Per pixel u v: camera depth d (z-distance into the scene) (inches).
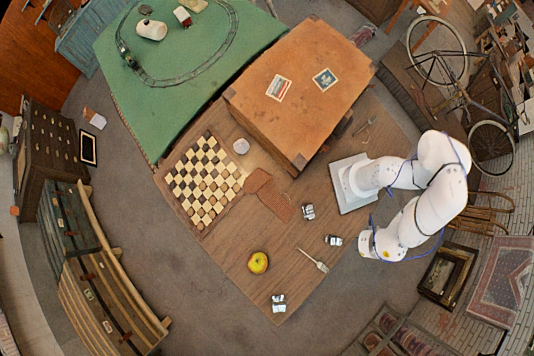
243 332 54.80
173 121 30.92
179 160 29.01
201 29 33.04
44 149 33.40
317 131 23.76
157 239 57.11
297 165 23.24
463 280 40.01
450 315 37.09
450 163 9.34
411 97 55.72
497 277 20.43
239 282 27.91
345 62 24.94
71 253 33.15
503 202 34.57
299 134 23.67
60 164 41.40
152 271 55.97
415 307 55.39
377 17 63.43
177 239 57.32
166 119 30.95
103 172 58.78
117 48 32.70
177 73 31.88
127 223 57.27
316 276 28.18
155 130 30.73
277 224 28.85
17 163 23.02
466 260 42.38
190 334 54.11
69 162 47.75
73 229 38.10
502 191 36.79
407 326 51.73
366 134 30.46
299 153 23.39
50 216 30.88
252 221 28.82
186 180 28.74
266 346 54.40
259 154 29.77
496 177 41.64
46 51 30.14
